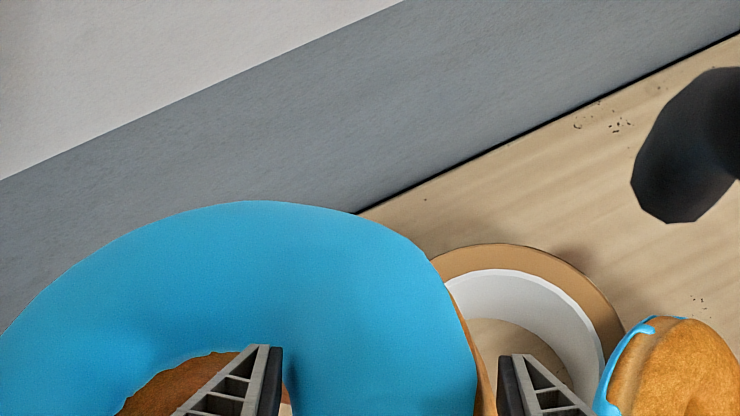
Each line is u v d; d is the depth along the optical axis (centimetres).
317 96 62.3
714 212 75.4
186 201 64.6
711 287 74.0
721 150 7.9
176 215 29.8
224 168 63.7
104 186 59.8
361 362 25.5
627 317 73.2
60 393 27.9
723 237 75.0
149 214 63.9
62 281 29.6
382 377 25.3
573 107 77.3
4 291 63.3
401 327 25.9
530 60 69.8
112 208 61.8
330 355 25.9
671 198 9.8
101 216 61.9
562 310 68.8
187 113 58.2
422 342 25.8
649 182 9.9
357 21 58.6
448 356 25.8
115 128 56.4
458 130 72.6
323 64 60.3
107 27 50.5
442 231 74.2
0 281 62.3
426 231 74.2
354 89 63.5
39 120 53.3
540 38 68.3
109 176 59.3
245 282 27.8
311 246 27.6
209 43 54.6
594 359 67.6
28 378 28.0
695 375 64.7
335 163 68.8
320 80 61.3
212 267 28.3
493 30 65.2
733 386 67.1
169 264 28.8
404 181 74.6
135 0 50.0
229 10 53.4
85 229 62.2
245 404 23.3
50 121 53.7
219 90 57.9
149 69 54.1
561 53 70.8
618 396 63.5
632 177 10.2
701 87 8.4
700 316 73.4
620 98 77.3
